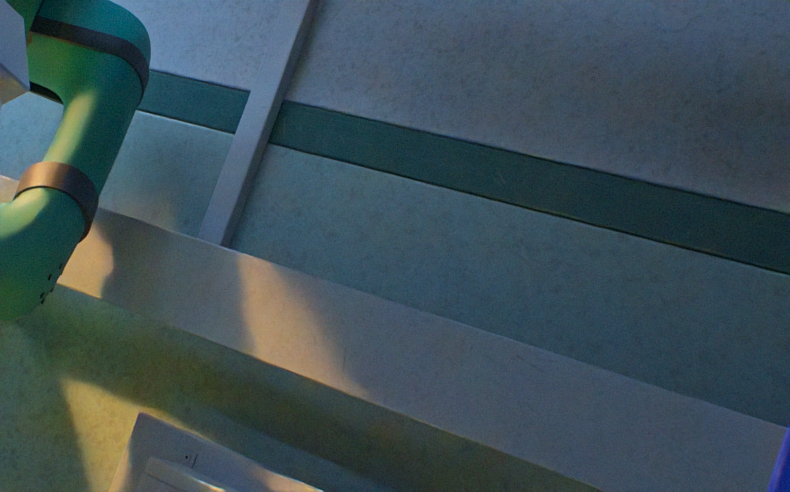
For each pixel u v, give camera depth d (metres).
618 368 0.868
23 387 1.148
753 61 0.871
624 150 0.904
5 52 0.764
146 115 1.152
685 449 0.773
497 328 0.921
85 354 1.120
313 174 1.040
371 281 0.986
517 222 0.934
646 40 0.916
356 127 1.029
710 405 0.772
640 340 0.864
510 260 0.929
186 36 1.151
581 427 0.810
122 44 1.041
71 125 1.007
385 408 0.953
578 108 0.931
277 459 0.991
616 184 0.901
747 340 0.828
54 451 1.111
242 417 1.017
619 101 0.916
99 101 1.015
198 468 0.955
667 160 0.886
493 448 0.838
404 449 0.936
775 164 0.846
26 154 1.221
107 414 1.090
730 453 0.758
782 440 0.745
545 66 0.954
